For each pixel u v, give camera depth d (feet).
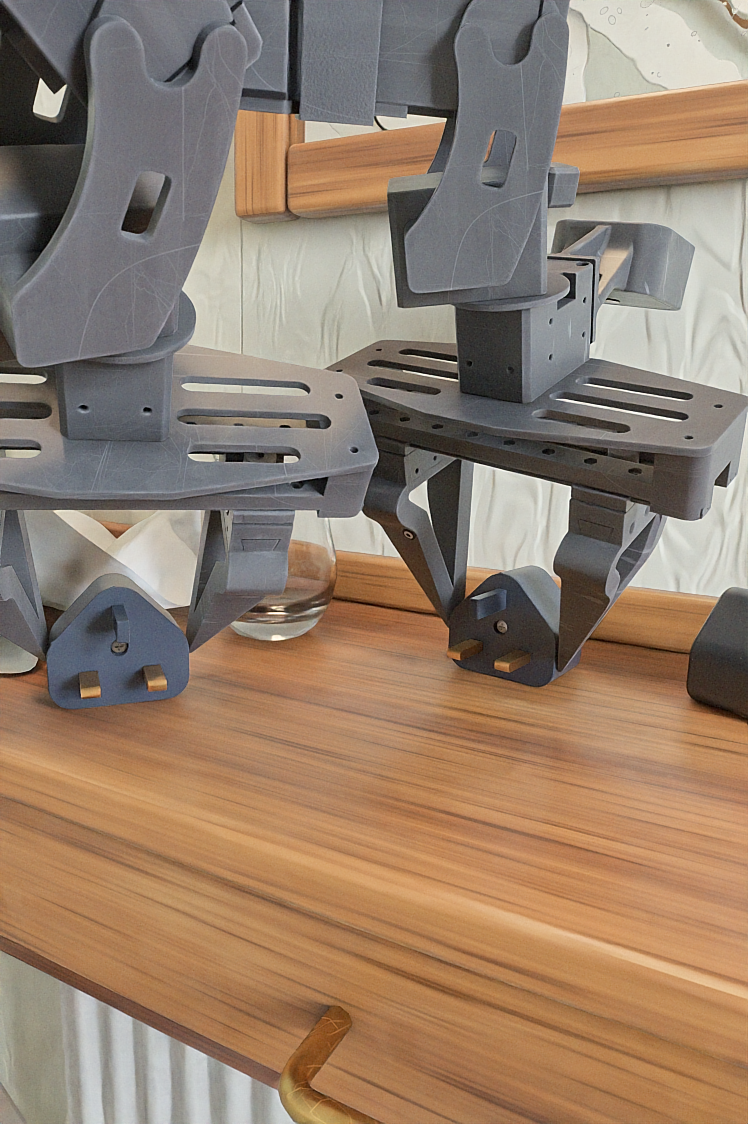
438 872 0.627
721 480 0.812
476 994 0.623
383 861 0.640
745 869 0.639
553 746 0.866
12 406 0.707
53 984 2.165
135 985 0.818
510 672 1.066
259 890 0.680
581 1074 0.591
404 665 1.123
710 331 1.151
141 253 0.516
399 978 0.656
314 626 1.307
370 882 0.624
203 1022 0.778
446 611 1.114
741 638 0.951
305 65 0.607
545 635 1.025
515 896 0.598
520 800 0.745
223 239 1.519
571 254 0.912
